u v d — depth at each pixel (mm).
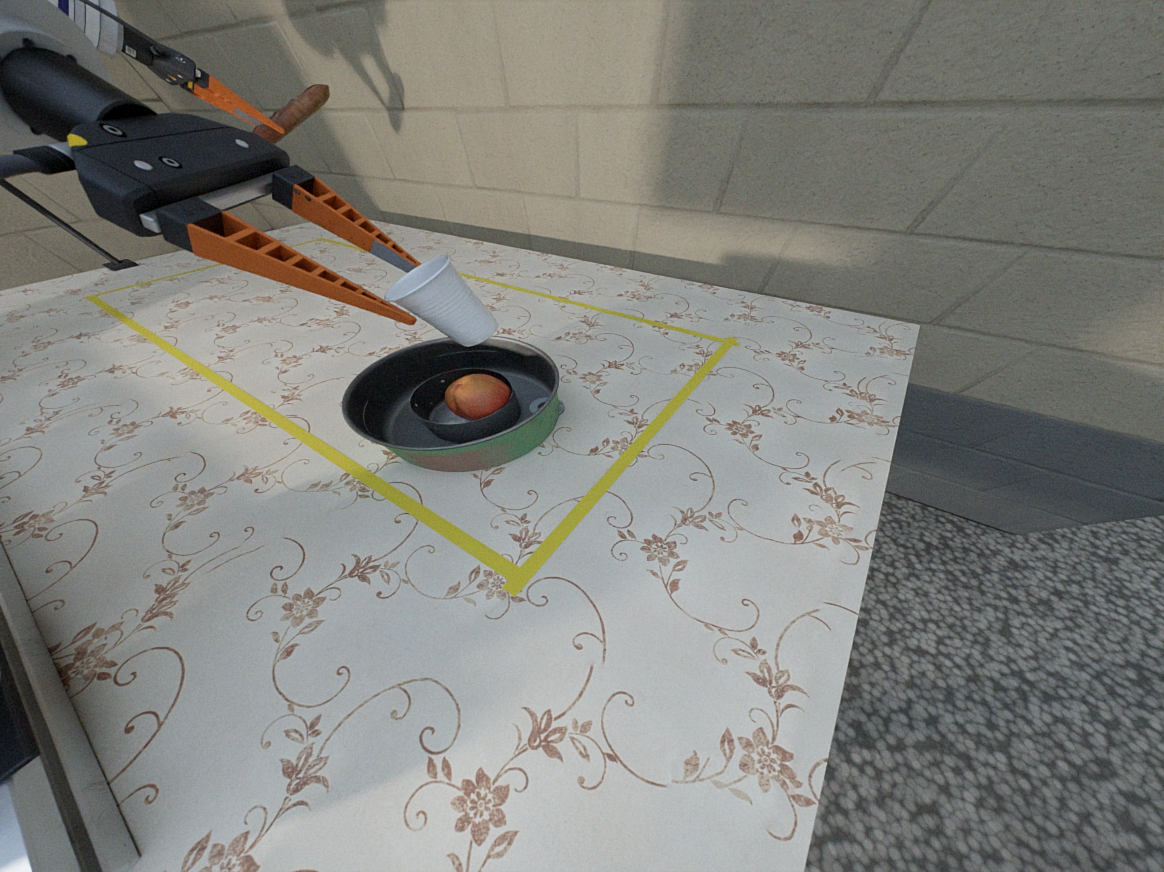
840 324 587
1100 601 979
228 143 196
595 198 858
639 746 218
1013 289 621
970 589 1010
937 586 1018
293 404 469
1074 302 597
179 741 225
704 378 489
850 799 721
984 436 886
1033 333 660
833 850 674
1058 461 847
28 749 194
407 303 242
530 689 240
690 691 237
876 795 724
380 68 846
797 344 546
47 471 393
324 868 186
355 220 253
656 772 210
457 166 976
